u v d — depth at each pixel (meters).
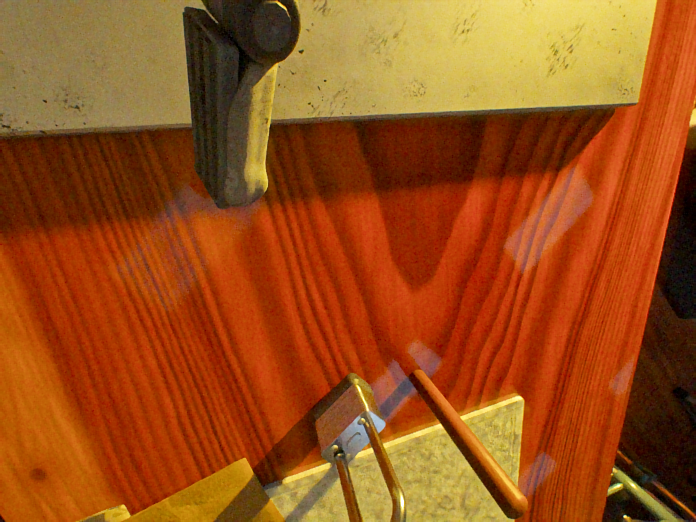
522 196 0.208
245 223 0.162
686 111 0.229
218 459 0.197
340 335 0.197
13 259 0.138
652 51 0.205
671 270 0.696
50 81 0.118
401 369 0.220
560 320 0.253
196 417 0.185
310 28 0.137
